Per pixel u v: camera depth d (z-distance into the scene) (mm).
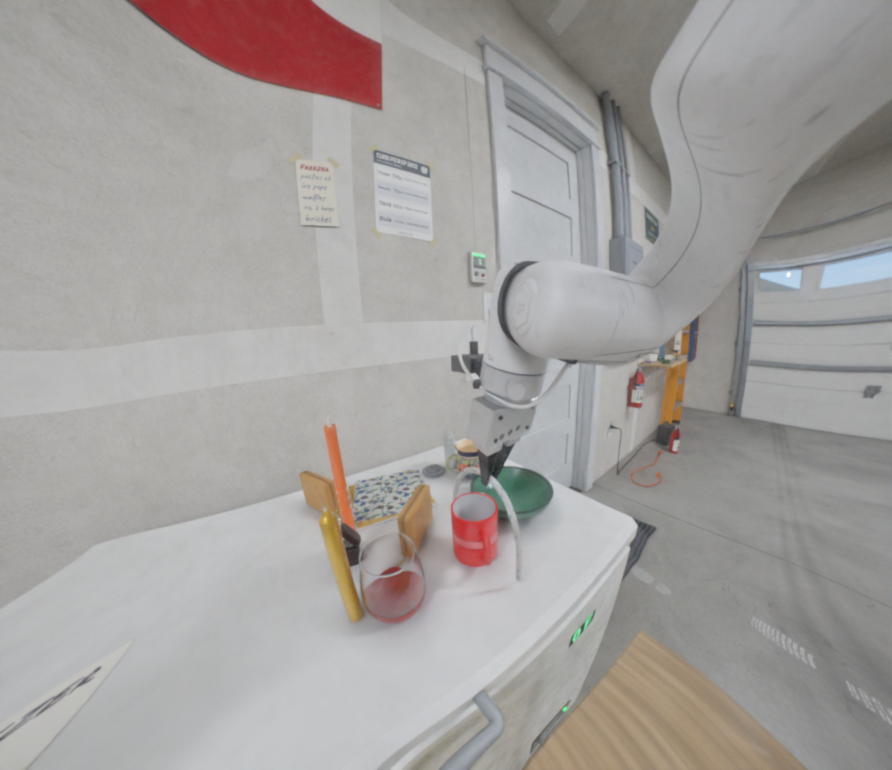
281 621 298
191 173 471
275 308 655
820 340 2087
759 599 814
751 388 2786
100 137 381
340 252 727
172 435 547
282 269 648
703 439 2479
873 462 1587
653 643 241
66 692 209
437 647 275
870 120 1576
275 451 704
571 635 377
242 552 420
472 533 380
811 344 2152
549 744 168
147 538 410
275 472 710
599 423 1878
